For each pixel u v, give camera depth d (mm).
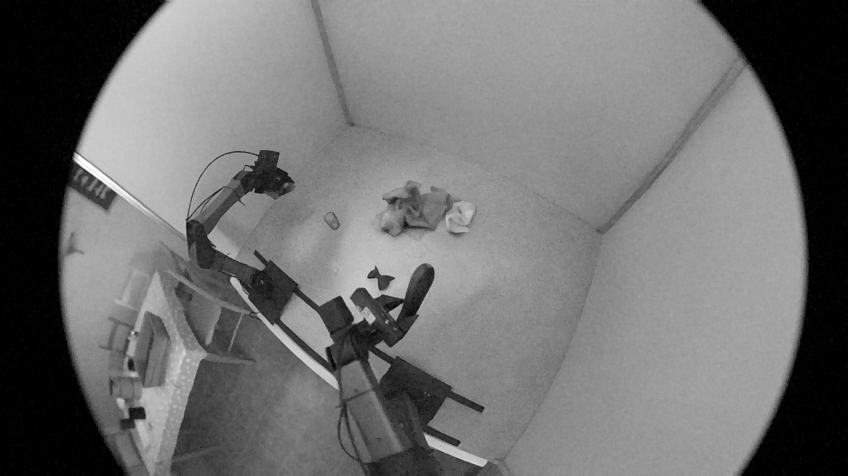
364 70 765
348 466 1097
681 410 154
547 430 504
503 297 792
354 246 872
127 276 830
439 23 465
